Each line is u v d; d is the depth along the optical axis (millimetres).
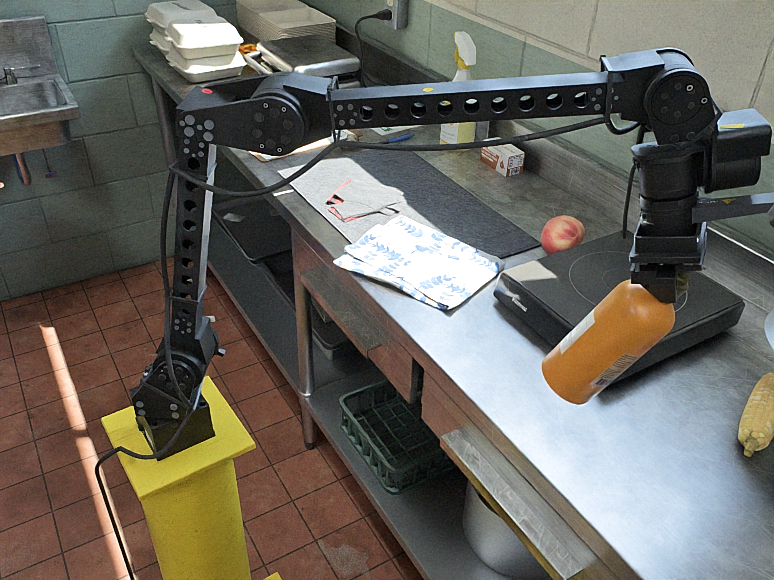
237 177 2989
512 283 1250
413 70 2089
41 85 2319
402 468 1694
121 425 1046
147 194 2815
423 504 1727
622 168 1525
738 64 1229
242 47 2384
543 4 1589
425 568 1585
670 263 797
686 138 675
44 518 1938
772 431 1007
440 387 1176
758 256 1278
